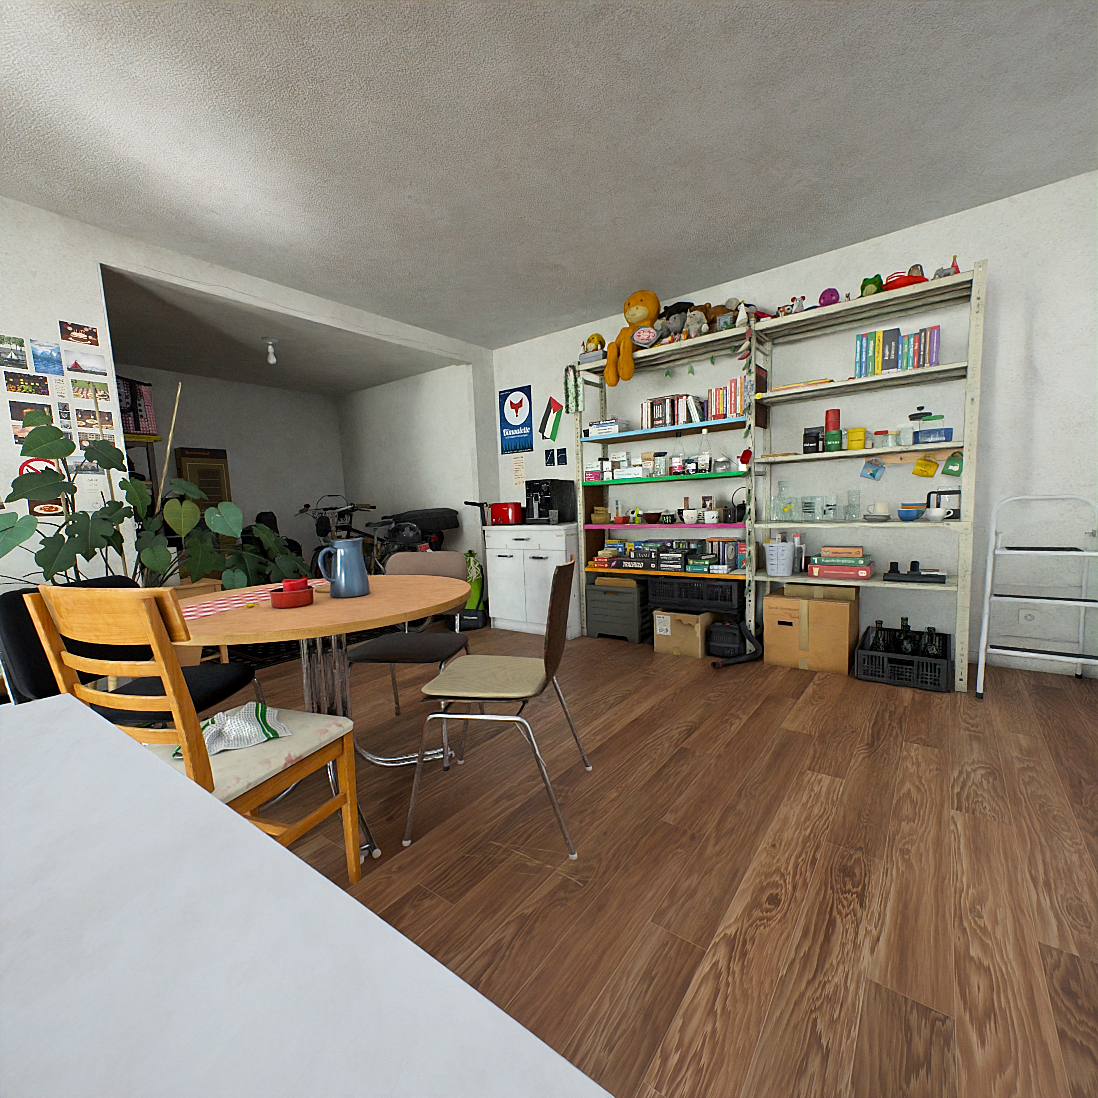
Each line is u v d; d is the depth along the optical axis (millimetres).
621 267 3363
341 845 1639
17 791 470
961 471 2669
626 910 1334
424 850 1595
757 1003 1088
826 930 1258
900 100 2071
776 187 2584
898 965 1166
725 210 2761
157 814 420
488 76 1849
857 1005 1081
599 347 3686
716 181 2508
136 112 1975
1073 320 2714
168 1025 249
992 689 2682
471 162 2290
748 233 3014
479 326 4343
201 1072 228
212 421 5139
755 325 3049
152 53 1734
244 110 1971
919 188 2673
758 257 3322
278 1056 232
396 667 3424
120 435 2800
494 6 1602
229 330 3840
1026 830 1601
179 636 1029
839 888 1386
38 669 1607
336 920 303
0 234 2458
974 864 1464
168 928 305
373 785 1979
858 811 1708
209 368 4806
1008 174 2609
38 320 2555
